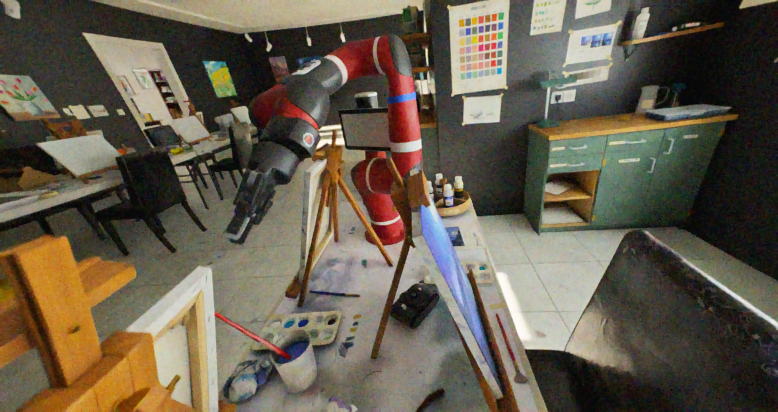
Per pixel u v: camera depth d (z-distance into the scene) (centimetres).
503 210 276.2
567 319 165.0
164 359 39.1
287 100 54.1
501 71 226.5
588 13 208.8
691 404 58.4
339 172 94.7
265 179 47.3
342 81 84.0
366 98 102.3
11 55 407.0
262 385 72.2
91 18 489.2
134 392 28.9
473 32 216.7
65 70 449.0
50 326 22.2
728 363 53.0
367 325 84.2
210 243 293.4
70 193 245.5
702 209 216.2
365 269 107.9
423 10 714.9
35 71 422.3
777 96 175.3
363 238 128.2
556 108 235.7
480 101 236.7
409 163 94.2
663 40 214.0
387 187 100.0
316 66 77.0
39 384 175.7
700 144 200.7
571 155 209.4
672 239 220.3
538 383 90.0
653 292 66.6
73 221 388.8
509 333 76.7
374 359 74.3
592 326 85.6
